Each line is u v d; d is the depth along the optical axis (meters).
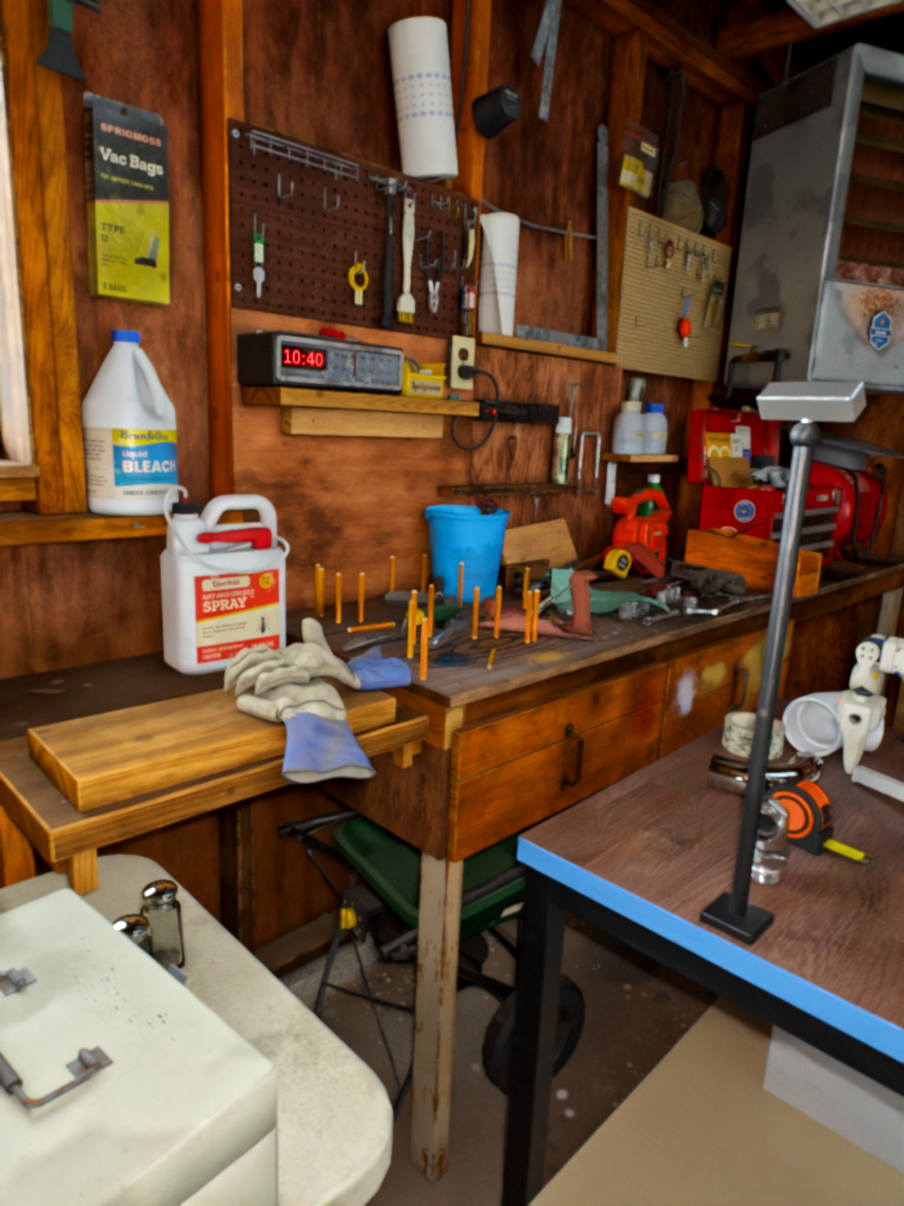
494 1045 1.508
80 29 1.245
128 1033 0.585
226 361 1.440
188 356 1.467
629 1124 1.269
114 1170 0.479
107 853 1.541
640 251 2.237
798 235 2.291
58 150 1.179
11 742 1.023
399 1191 1.382
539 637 1.501
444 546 1.728
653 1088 1.340
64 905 0.731
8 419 1.287
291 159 1.437
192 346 1.469
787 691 3.267
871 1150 1.232
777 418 0.761
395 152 1.704
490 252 1.860
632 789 1.175
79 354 1.334
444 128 1.634
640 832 1.050
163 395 1.303
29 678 1.264
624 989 1.908
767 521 2.186
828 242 2.197
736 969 0.829
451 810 1.220
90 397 1.274
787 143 2.318
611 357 2.210
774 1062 1.328
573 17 2.005
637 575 2.196
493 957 2.001
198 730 0.994
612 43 2.126
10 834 1.039
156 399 1.297
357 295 1.575
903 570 2.711
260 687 1.040
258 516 1.525
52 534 1.228
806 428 0.736
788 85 2.302
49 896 0.743
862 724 0.970
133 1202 0.478
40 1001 0.612
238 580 1.325
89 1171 0.478
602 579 2.061
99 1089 0.536
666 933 0.884
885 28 2.514
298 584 1.621
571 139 2.085
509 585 1.907
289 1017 0.789
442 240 1.695
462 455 1.885
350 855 1.624
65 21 1.111
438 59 1.591
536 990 1.053
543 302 2.128
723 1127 1.271
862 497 2.640
